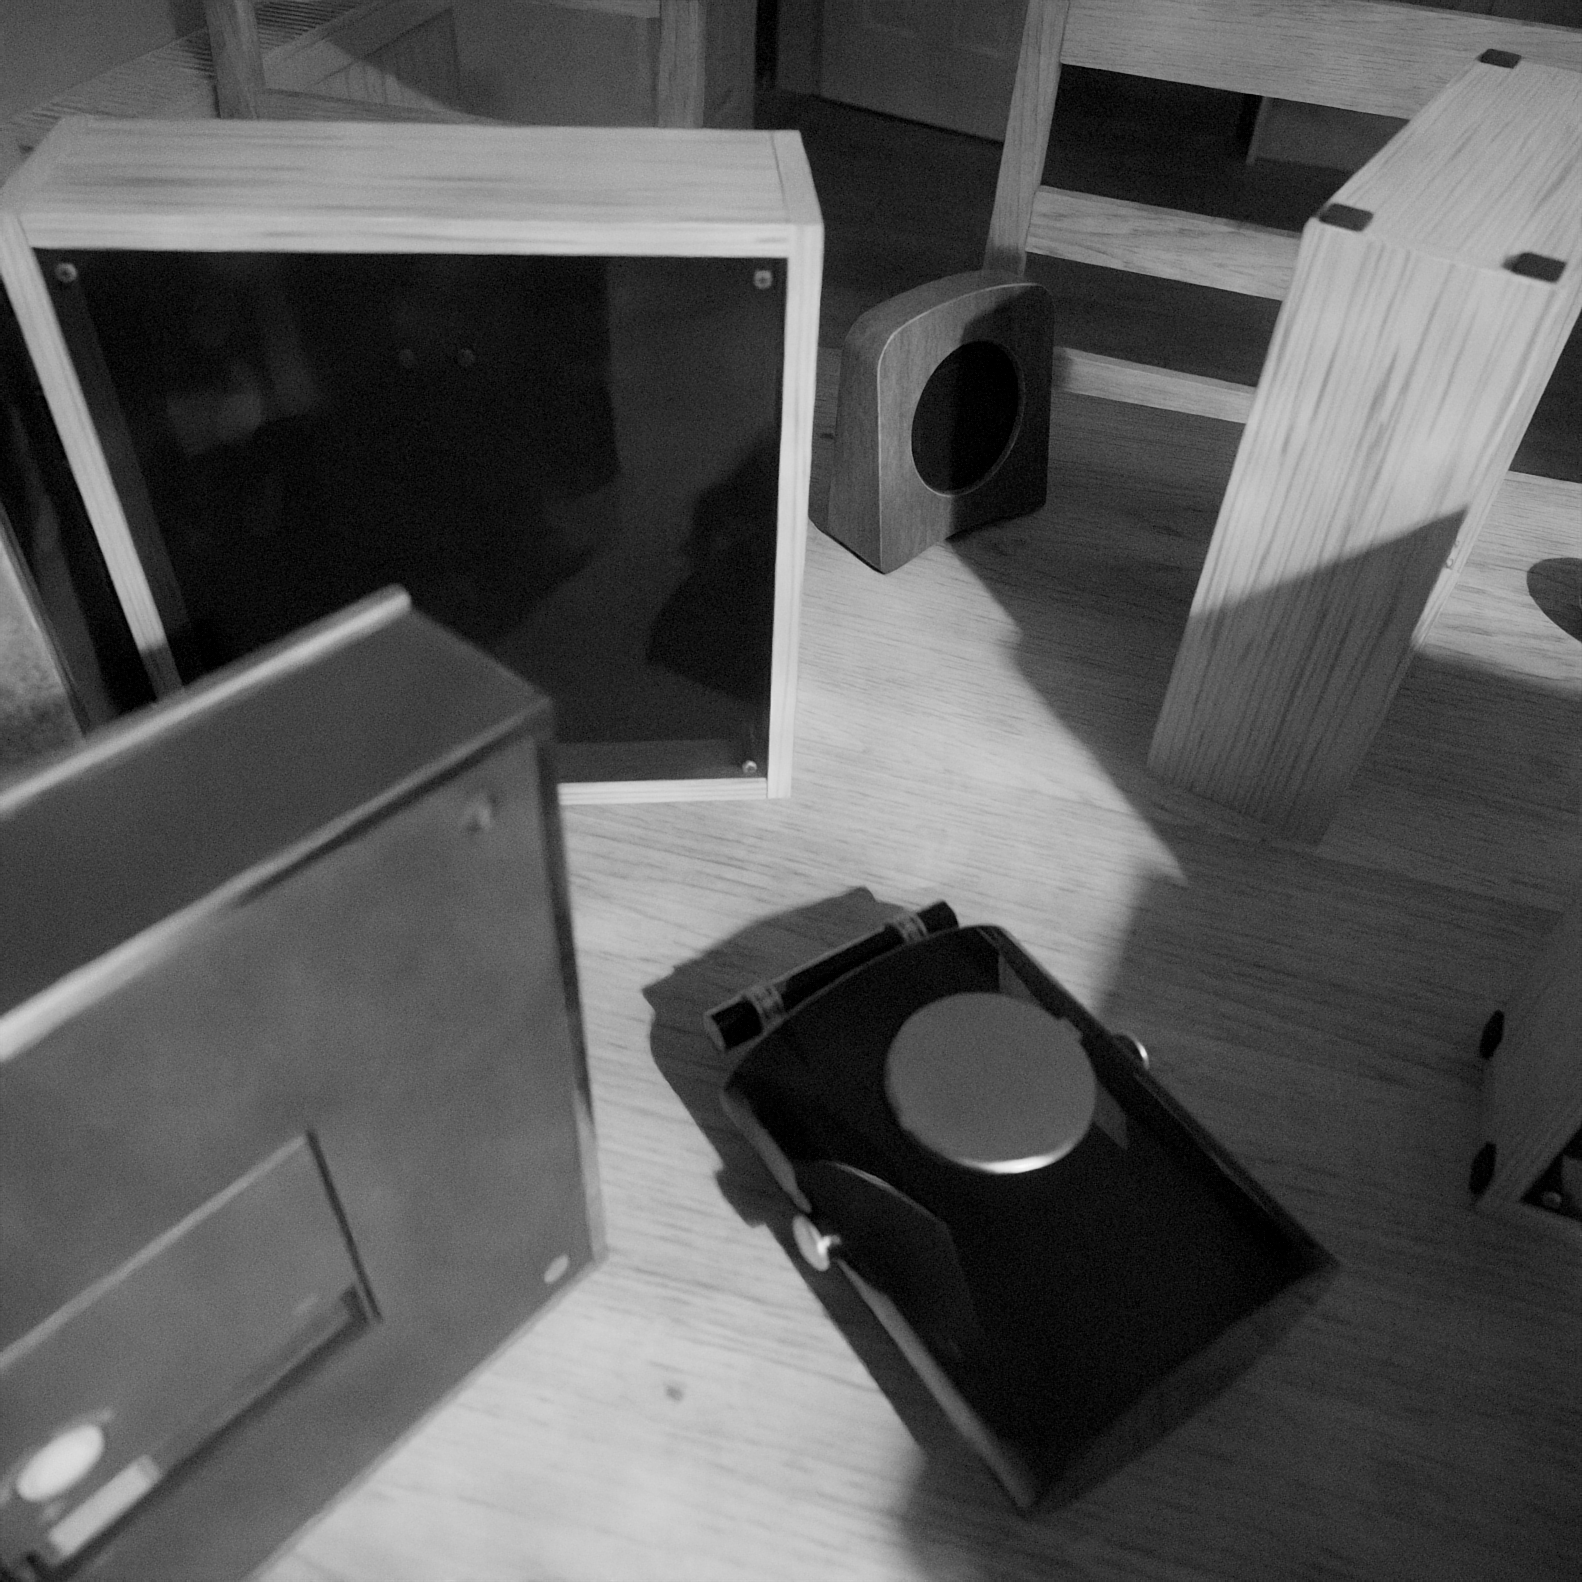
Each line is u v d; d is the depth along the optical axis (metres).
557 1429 0.393
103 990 0.221
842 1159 0.399
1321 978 0.528
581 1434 0.393
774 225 0.412
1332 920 0.549
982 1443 0.356
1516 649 0.687
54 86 1.177
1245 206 3.121
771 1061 0.422
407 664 0.276
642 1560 0.370
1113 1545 0.379
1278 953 0.536
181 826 0.241
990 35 3.194
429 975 0.286
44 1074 0.221
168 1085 0.244
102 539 0.465
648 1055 0.487
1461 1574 0.378
